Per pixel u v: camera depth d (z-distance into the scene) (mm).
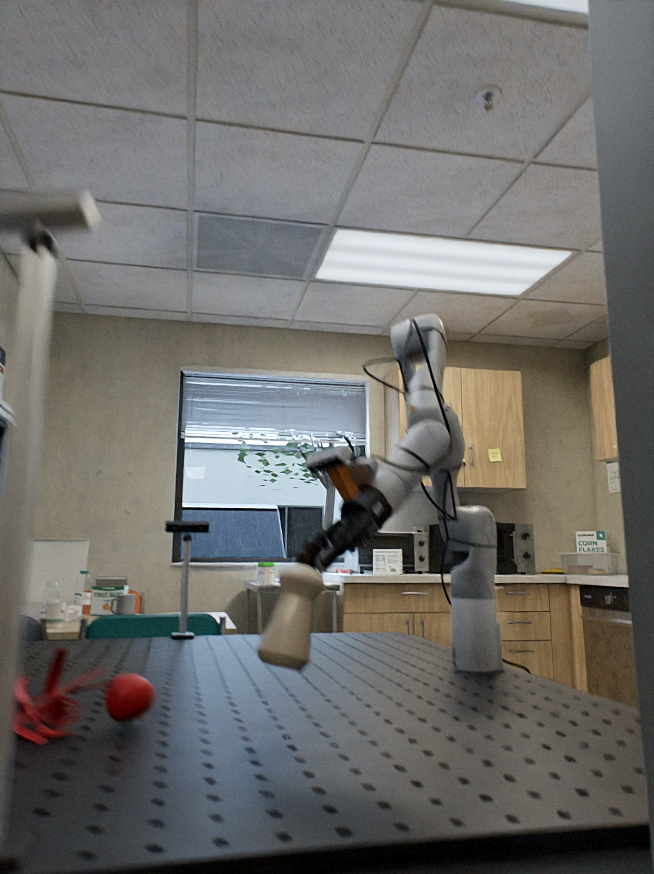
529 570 3852
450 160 2474
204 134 2329
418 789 664
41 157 2475
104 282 3581
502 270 3416
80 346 4013
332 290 3666
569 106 2186
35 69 2036
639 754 795
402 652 1614
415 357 1383
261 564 3362
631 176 511
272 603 3971
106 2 1792
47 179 2617
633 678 3146
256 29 1875
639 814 610
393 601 3517
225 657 1524
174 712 987
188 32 1897
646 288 488
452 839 554
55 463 3868
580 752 798
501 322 4157
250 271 3438
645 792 667
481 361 4527
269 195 2712
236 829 567
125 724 918
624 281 513
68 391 3953
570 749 810
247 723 921
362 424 4237
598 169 553
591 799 644
